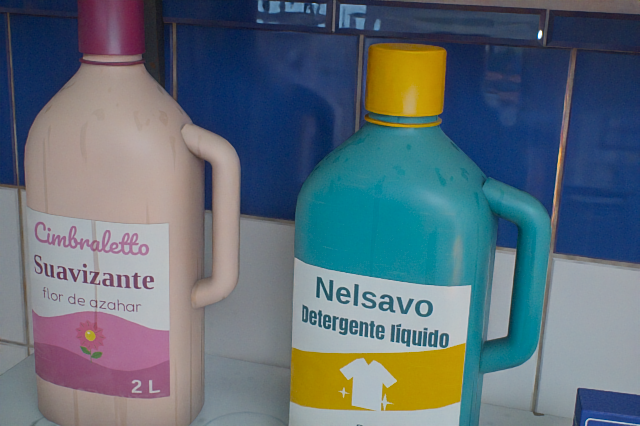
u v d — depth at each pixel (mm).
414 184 515
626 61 610
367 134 538
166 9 697
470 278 525
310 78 681
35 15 740
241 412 675
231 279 611
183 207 593
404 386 544
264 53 687
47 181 590
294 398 585
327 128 687
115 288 596
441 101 539
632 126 619
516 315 546
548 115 635
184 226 598
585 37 609
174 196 585
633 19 597
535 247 530
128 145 569
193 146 589
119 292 596
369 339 544
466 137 657
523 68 632
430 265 520
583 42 610
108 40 574
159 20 696
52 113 583
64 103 581
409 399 546
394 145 526
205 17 689
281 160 706
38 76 753
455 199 515
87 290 601
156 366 611
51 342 624
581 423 513
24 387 701
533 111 637
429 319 529
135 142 569
